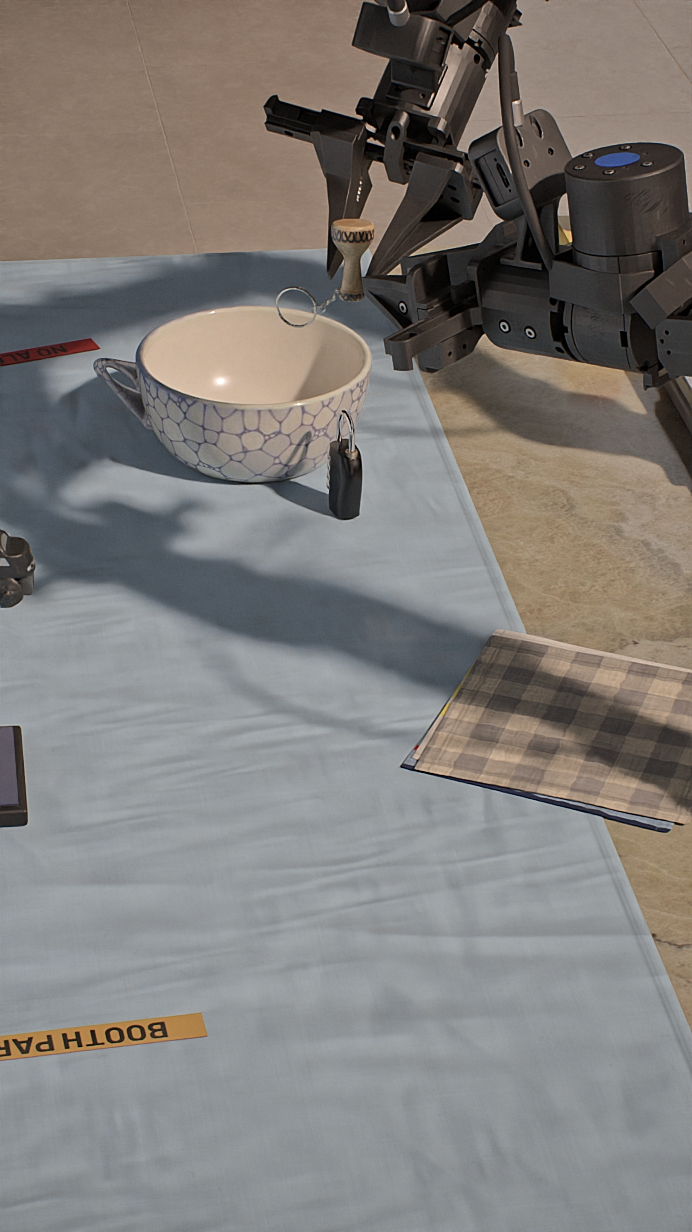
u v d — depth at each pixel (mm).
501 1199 1432
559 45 5283
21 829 1687
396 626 1889
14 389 2165
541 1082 1507
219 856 1668
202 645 1863
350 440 1979
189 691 1817
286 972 1579
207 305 2297
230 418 1998
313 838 1685
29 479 2047
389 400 2164
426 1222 1417
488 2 1798
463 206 1790
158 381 2021
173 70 5136
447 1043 1531
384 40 1711
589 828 1700
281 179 4733
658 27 5371
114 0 5432
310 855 1671
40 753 1754
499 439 2116
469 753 1758
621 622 1901
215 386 2130
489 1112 1486
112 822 1695
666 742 1775
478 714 1795
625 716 1799
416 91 1774
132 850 1672
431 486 2051
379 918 1622
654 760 1758
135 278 2337
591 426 2137
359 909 1629
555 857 1675
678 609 1916
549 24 5375
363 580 1938
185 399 2004
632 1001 1565
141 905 1627
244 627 1883
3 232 4528
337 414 1992
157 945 1597
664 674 1841
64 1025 1537
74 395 2159
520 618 1901
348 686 1826
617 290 1585
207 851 1672
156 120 4936
